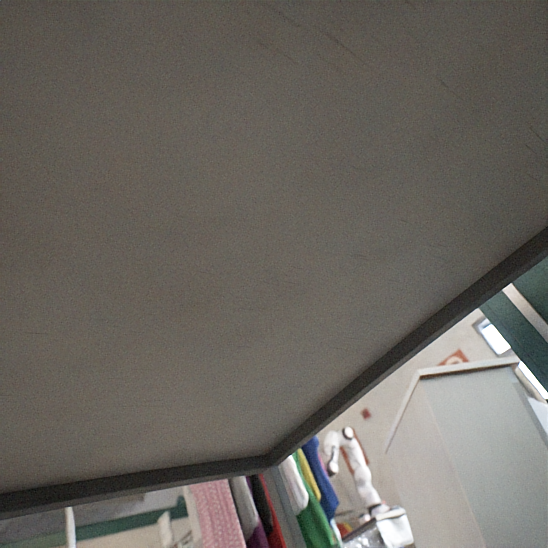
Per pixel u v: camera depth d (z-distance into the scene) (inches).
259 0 16.13
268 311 30.54
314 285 30.24
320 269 29.13
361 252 29.38
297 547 46.44
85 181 18.72
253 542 97.31
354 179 24.18
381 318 37.29
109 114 17.09
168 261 23.67
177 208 21.33
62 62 15.40
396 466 91.32
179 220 21.91
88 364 27.65
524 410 69.05
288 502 49.09
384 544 119.40
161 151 18.90
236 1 15.89
